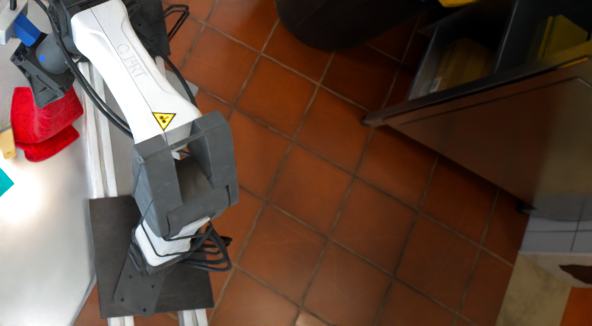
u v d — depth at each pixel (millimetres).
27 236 866
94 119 887
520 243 1635
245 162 1722
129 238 821
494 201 1678
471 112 1322
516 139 1307
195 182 460
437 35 1624
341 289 1599
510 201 1677
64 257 856
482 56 1518
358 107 1779
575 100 1066
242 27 1873
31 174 898
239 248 1638
